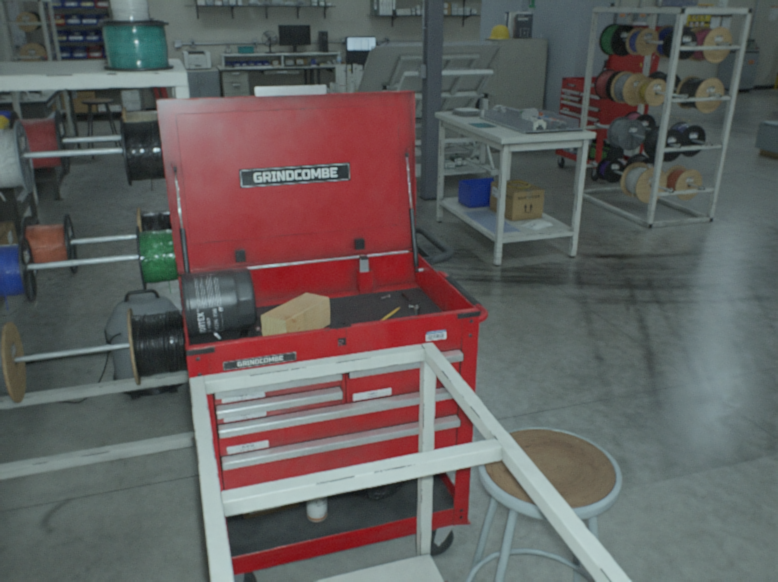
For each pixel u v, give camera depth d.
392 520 2.233
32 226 2.568
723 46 5.306
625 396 3.262
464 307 2.047
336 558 2.303
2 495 2.590
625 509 2.532
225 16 11.279
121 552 2.324
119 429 2.994
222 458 1.874
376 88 7.622
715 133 9.952
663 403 3.206
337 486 1.267
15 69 2.212
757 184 7.130
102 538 2.384
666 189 5.659
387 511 2.272
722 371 3.488
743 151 8.736
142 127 2.288
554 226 5.076
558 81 8.279
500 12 9.446
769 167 7.880
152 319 2.691
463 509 2.221
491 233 4.916
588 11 7.721
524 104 8.484
